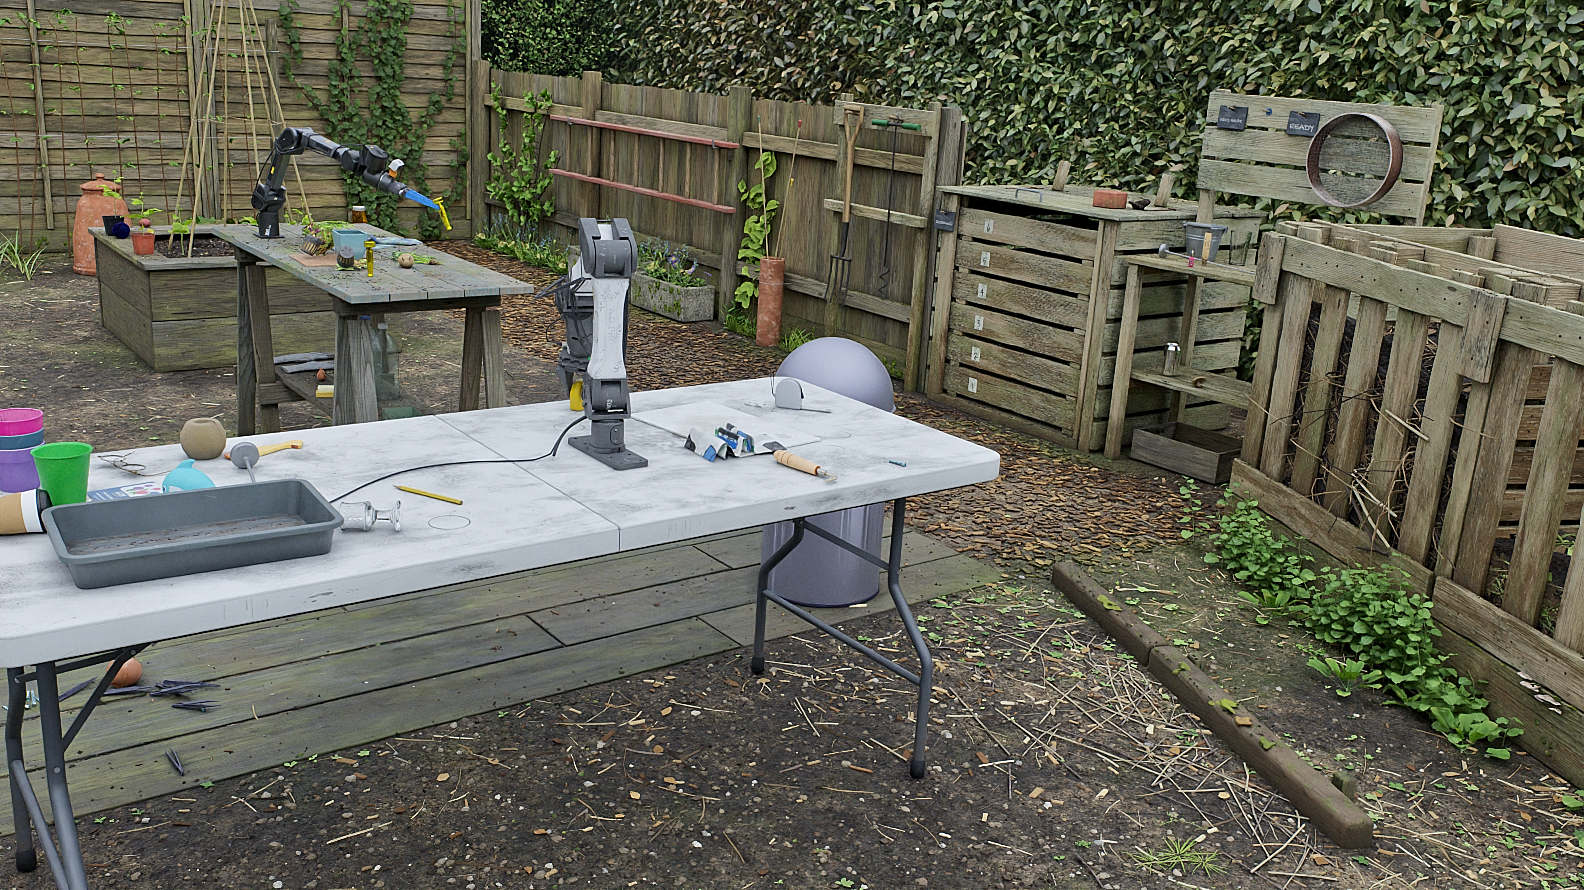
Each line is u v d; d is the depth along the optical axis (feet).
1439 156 18.824
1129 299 17.458
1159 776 9.926
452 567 6.749
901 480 8.516
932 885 8.450
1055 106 24.813
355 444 8.421
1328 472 13.472
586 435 8.797
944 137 19.887
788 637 11.912
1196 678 11.110
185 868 8.162
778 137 23.277
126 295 20.229
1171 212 18.157
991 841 8.995
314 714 10.055
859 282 22.294
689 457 8.599
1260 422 14.557
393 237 15.589
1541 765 10.493
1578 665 10.171
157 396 18.095
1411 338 12.149
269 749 9.532
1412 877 8.901
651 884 8.293
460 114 32.539
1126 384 17.773
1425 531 11.956
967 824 9.174
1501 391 11.056
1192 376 17.790
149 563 6.171
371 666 10.869
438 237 32.932
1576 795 10.032
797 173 23.268
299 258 14.001
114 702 10.077
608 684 10.867
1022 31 24.570
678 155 26.118
